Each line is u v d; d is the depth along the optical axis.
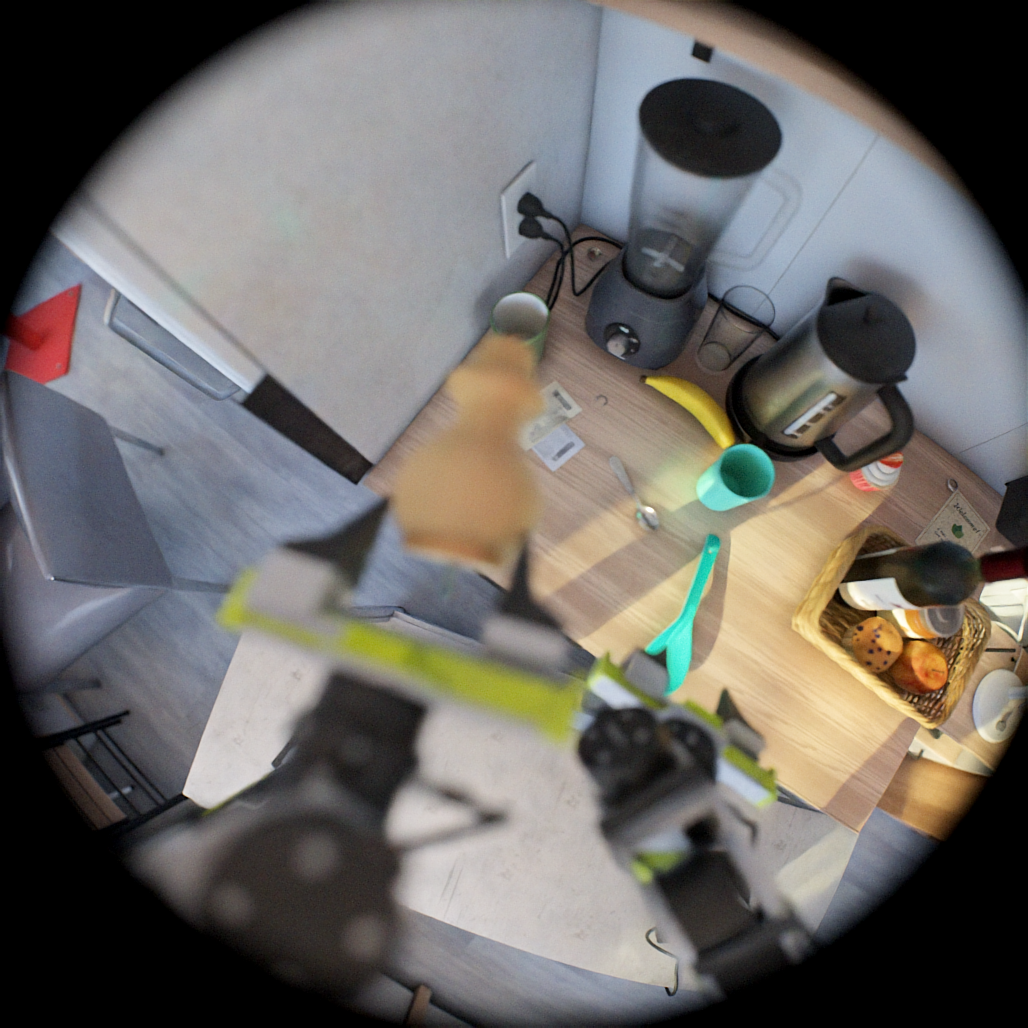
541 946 0.634
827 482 0.690
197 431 1.744
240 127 0.260
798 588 0.657
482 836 0.676
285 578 0.235
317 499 1.669
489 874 0.662
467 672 0.221
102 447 1.334
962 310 0.499
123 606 1.203
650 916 0.230
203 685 1.532
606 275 0.649
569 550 0.678
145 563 1.235
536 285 0.778
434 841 0.200
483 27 0.356
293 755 0.188
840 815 0.584
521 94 0.461
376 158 0.369
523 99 0.469
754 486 0.642
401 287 0.511
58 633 1.140
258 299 0.362
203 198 0.272
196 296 0.313
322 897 0.118
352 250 0.416
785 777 0.600
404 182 0.414
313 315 0.426
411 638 0.234
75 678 1.541
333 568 0.241
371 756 0.184
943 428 0.667
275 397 0.449
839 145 0.444
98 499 1.185
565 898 0.651
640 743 0.289
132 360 1.831
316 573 0.236
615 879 0.655
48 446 1.088
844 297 0.535
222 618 0.232
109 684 1.536
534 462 0.709
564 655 1.528
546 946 0.634
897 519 0.674
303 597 0.229
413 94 0.353
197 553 1.637
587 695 1.359
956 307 0.503
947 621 0.532
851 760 0.600
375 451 0.691
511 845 0.671
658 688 0.398
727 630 0.647
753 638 0.644
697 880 0.240
